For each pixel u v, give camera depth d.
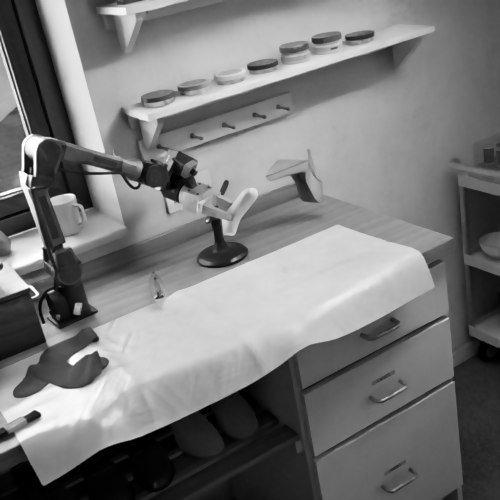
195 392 1.569
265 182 2.284
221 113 2.134
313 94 2.290
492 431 2.589
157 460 1.816
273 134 2.253
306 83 2.267
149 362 1.609
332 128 2.361
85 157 1.772
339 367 1.852
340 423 1.905
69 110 2.113
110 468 1.804
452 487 2.222
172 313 1.795
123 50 1.910
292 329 1.643
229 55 2.109
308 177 2.047
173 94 1.925
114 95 1.966
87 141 2.081
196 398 1.567
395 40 2.194
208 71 2.088
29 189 1.699
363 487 2.015
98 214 2.186
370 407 1.947
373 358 1.906
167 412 1.535
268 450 1.849
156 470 1.793
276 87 2.216
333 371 1.844
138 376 1.562
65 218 2.045
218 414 1.939
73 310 1.843
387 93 2.439
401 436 2.041
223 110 2.145
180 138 2.075
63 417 1.481
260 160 2.254
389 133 2.488
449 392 2.099
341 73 2.324
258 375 1.612
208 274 1.955
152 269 2.041
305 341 1.635
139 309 1.843
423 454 2.111
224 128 2.138
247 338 1.636
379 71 2.398
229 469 1.810
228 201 1.905
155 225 2.128
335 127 2.366
